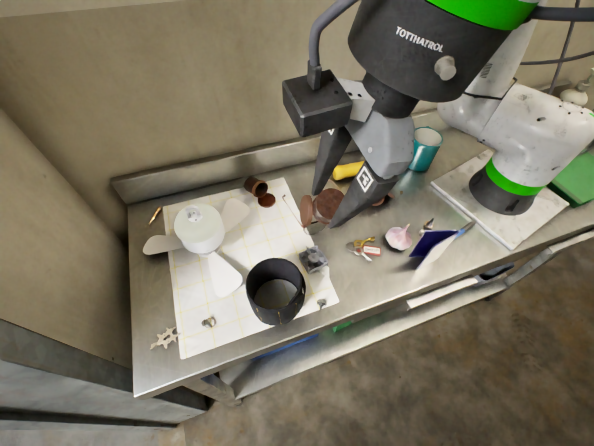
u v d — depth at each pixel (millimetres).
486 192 737
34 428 618
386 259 666
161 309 584
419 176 824
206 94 607
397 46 184
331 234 701
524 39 529
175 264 641
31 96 504
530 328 1488
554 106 581
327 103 216
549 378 1356
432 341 1435
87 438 1173
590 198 772
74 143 589
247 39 555
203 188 772
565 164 617
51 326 472
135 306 585
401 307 1323
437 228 721
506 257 685
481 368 1371
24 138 541
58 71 490
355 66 680
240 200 751
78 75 504
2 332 382
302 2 539
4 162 472
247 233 694
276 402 1266
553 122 575
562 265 1708
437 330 1467
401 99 231
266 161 782
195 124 650
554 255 1152
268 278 613
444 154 882
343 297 610
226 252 662
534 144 601
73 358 503
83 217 672
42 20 436
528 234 706
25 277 447
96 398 610
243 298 601
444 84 196
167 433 1191
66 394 535
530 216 739
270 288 616
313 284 624
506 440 1214
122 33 481
